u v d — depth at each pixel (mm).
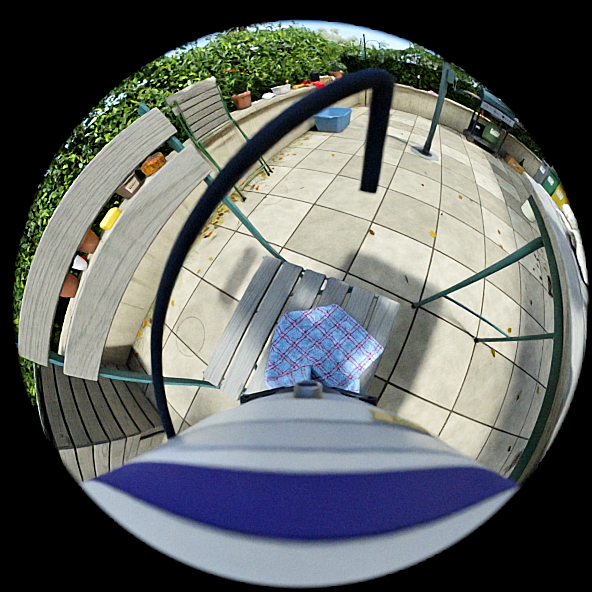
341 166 1118
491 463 348
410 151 1113
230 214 1128
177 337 899
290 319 305
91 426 309
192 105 468
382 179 1014
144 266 863
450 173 967
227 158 976
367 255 851
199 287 973
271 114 974
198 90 405
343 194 1012
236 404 733
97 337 136
